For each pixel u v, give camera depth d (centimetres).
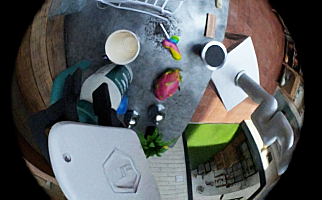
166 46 26.2
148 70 33.9
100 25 22.8
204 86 36.9
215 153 339.0
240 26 72.1
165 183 82.2
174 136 59.7
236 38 38.4
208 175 364.9
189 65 32.1
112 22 22.8
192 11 20.3
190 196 65.0
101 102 11.1
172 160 109.6
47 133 18.4
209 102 157.2
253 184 80.7
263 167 61.9
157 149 44.7
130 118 42.3
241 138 227.4
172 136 59.7
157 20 23.3
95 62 31.4
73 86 7.1
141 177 6.6
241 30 75.6
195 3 18.2
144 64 32.5
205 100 154.5
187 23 23.2
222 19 19.9
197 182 427.0
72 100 6.1
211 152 322.9
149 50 29.5
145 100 42.1
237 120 193.0
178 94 39.7
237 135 249.0
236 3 48.4
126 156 7.0
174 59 31.1
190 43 27.3
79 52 27.9
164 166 101.7
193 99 41.1
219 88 48.6
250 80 33.6
